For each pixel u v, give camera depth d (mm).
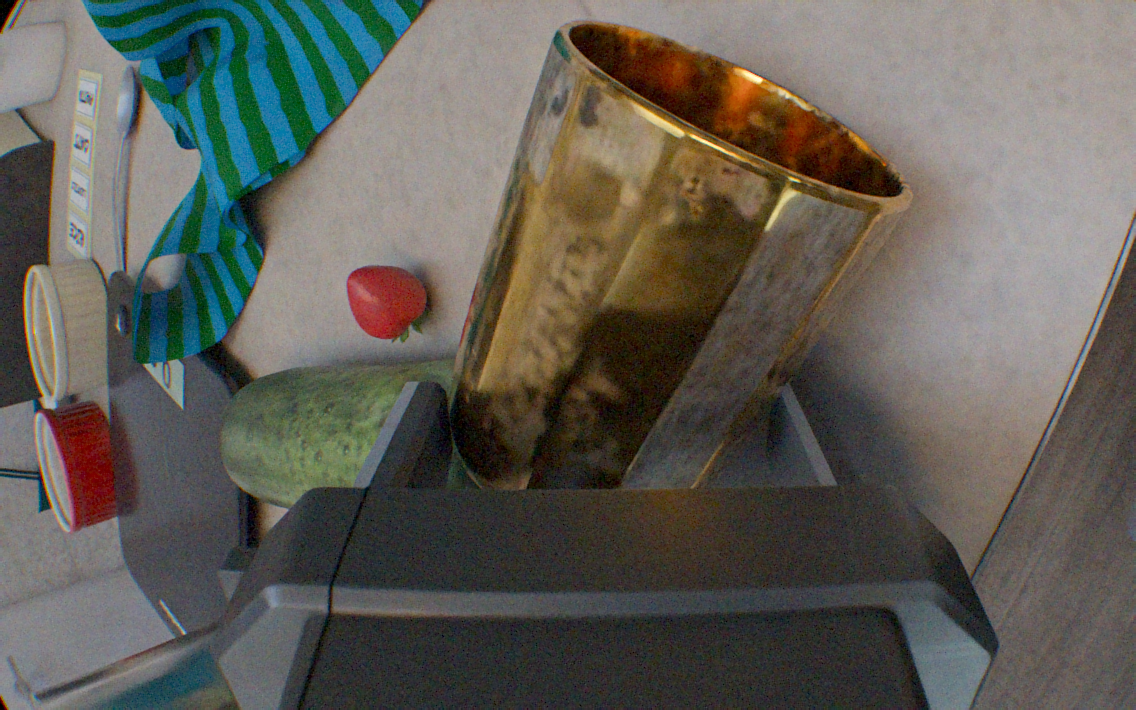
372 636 99
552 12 219
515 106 233
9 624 1021
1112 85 146
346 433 226
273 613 102
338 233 290
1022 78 157
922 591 106
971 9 159
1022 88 157
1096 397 969
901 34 169
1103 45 145
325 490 120
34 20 554
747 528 116
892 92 173
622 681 95
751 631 102
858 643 100
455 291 260
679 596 105
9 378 529
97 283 438
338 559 107
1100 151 151
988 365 173
